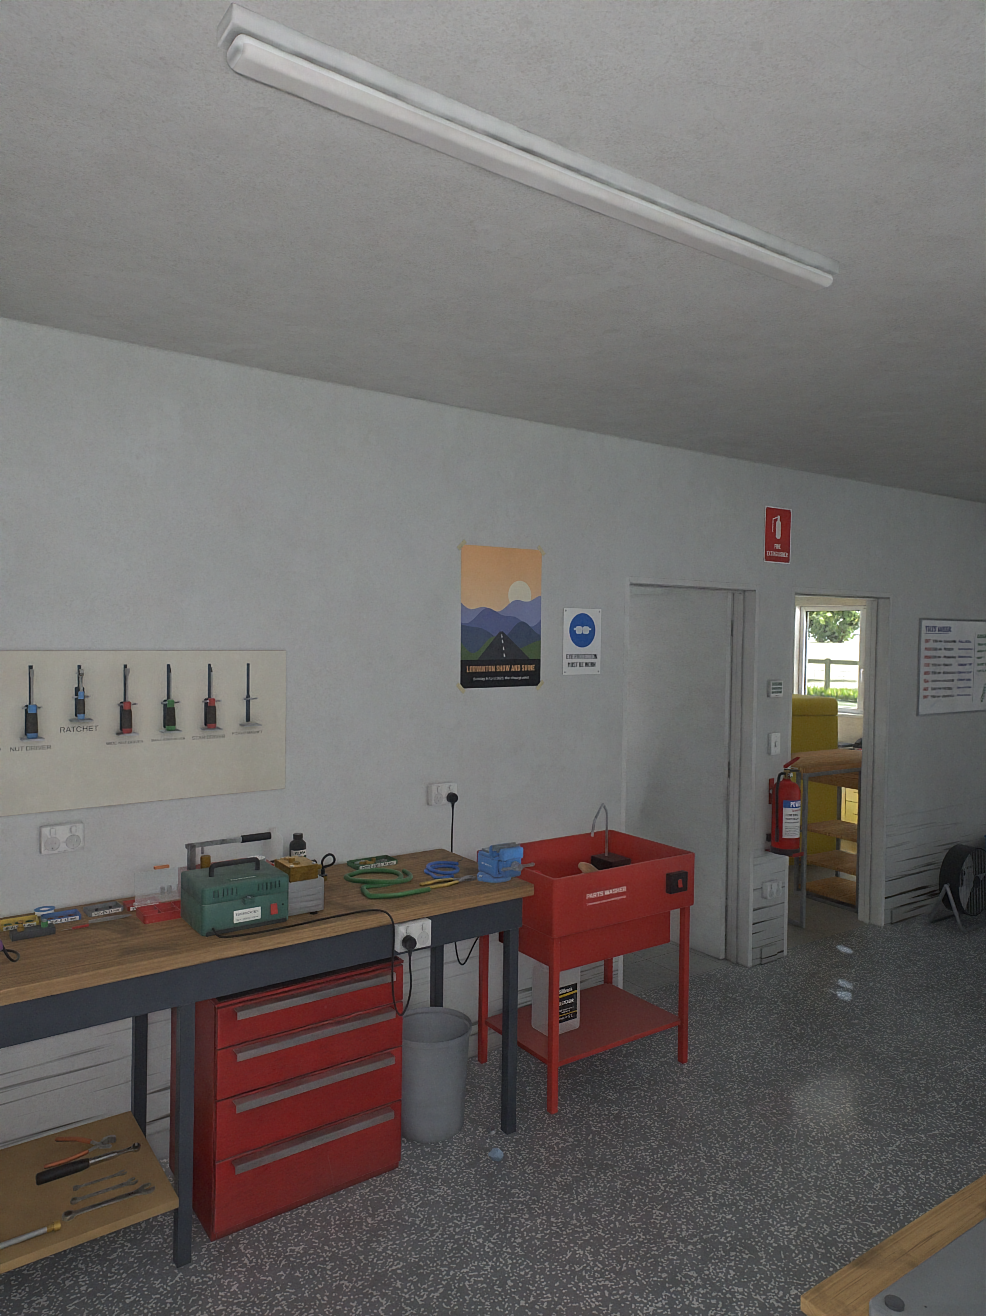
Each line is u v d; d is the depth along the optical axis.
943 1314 1.713
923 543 5.648
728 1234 2.698
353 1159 2.873
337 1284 2.474
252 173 1.812
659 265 2.223
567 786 4.029
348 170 1.791
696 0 1.312
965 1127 3.314
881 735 5.512
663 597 5.199
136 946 2.493
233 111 1.601
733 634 4.861
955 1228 2.017
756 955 4.846
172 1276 2.503
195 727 3.037
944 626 5.810
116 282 2.393
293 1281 2.484
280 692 3.207
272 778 3.202
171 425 2.973
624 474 4.159
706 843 4.970
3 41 1.436
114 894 2.926
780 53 1.427
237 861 2.698
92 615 2.854
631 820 5.424
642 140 1.671
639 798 5.369
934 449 4.362
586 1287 2.474
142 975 2.385
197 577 3.039
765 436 4.100
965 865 5.539
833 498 5.093
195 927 2.592
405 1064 3.137
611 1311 2.391
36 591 2.761
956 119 1.607
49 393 2.764
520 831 3.883
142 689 2.934
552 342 2.812
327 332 2.750
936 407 3.571
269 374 3.159
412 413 3.496
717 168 1.767
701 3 1.318
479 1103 3.400
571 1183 2.924
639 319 2.600
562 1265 2.555
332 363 3.066
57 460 2.782
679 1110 3.375
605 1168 3.007
